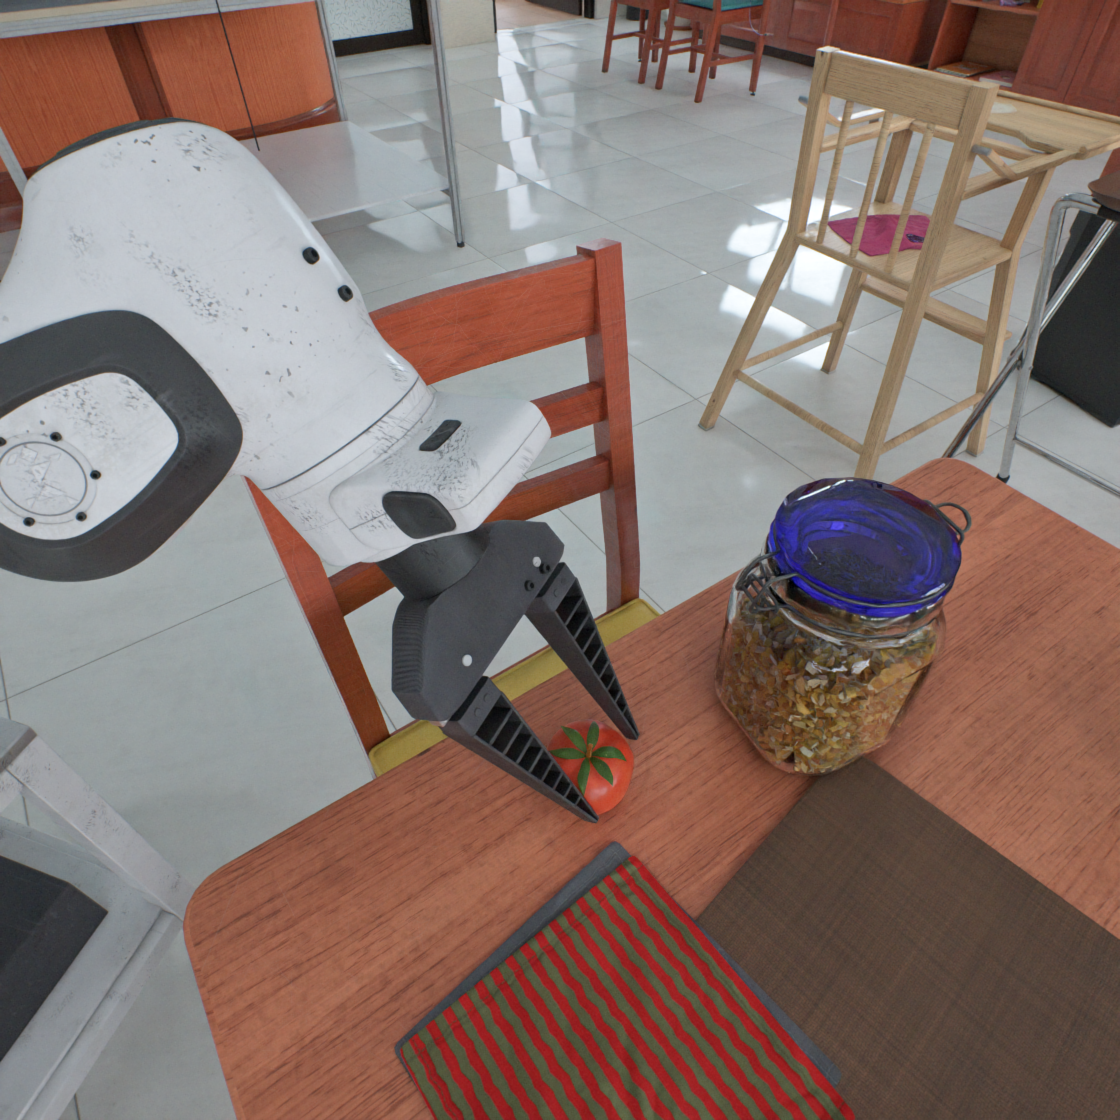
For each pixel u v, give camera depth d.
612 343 0.755
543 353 2.304
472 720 0.356
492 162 3.587
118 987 0.878
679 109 4.193
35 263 0.250
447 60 5.113
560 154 3.660
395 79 4.756
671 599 1.575
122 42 2.918
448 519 0.278
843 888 0.424
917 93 1.262
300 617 1.552
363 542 0.306
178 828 1.229
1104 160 3.500
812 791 0.467
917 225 1.625
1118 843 0.443
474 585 0.358
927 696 0.518
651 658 0.544
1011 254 1.536
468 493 0.270
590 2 6.015
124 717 1.383
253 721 1.374
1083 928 0.408
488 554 0.366
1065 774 0.475
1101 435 1.968
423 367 0.676
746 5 4.069
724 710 0.512
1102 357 1.954
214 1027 0.381
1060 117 1.533
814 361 2.251
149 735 1.355
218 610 1.569
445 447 0.289
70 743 1.346
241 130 3.322
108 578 1.639
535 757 0.391
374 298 2.583
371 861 0.440
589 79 4.696
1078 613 0.569
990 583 0.592
